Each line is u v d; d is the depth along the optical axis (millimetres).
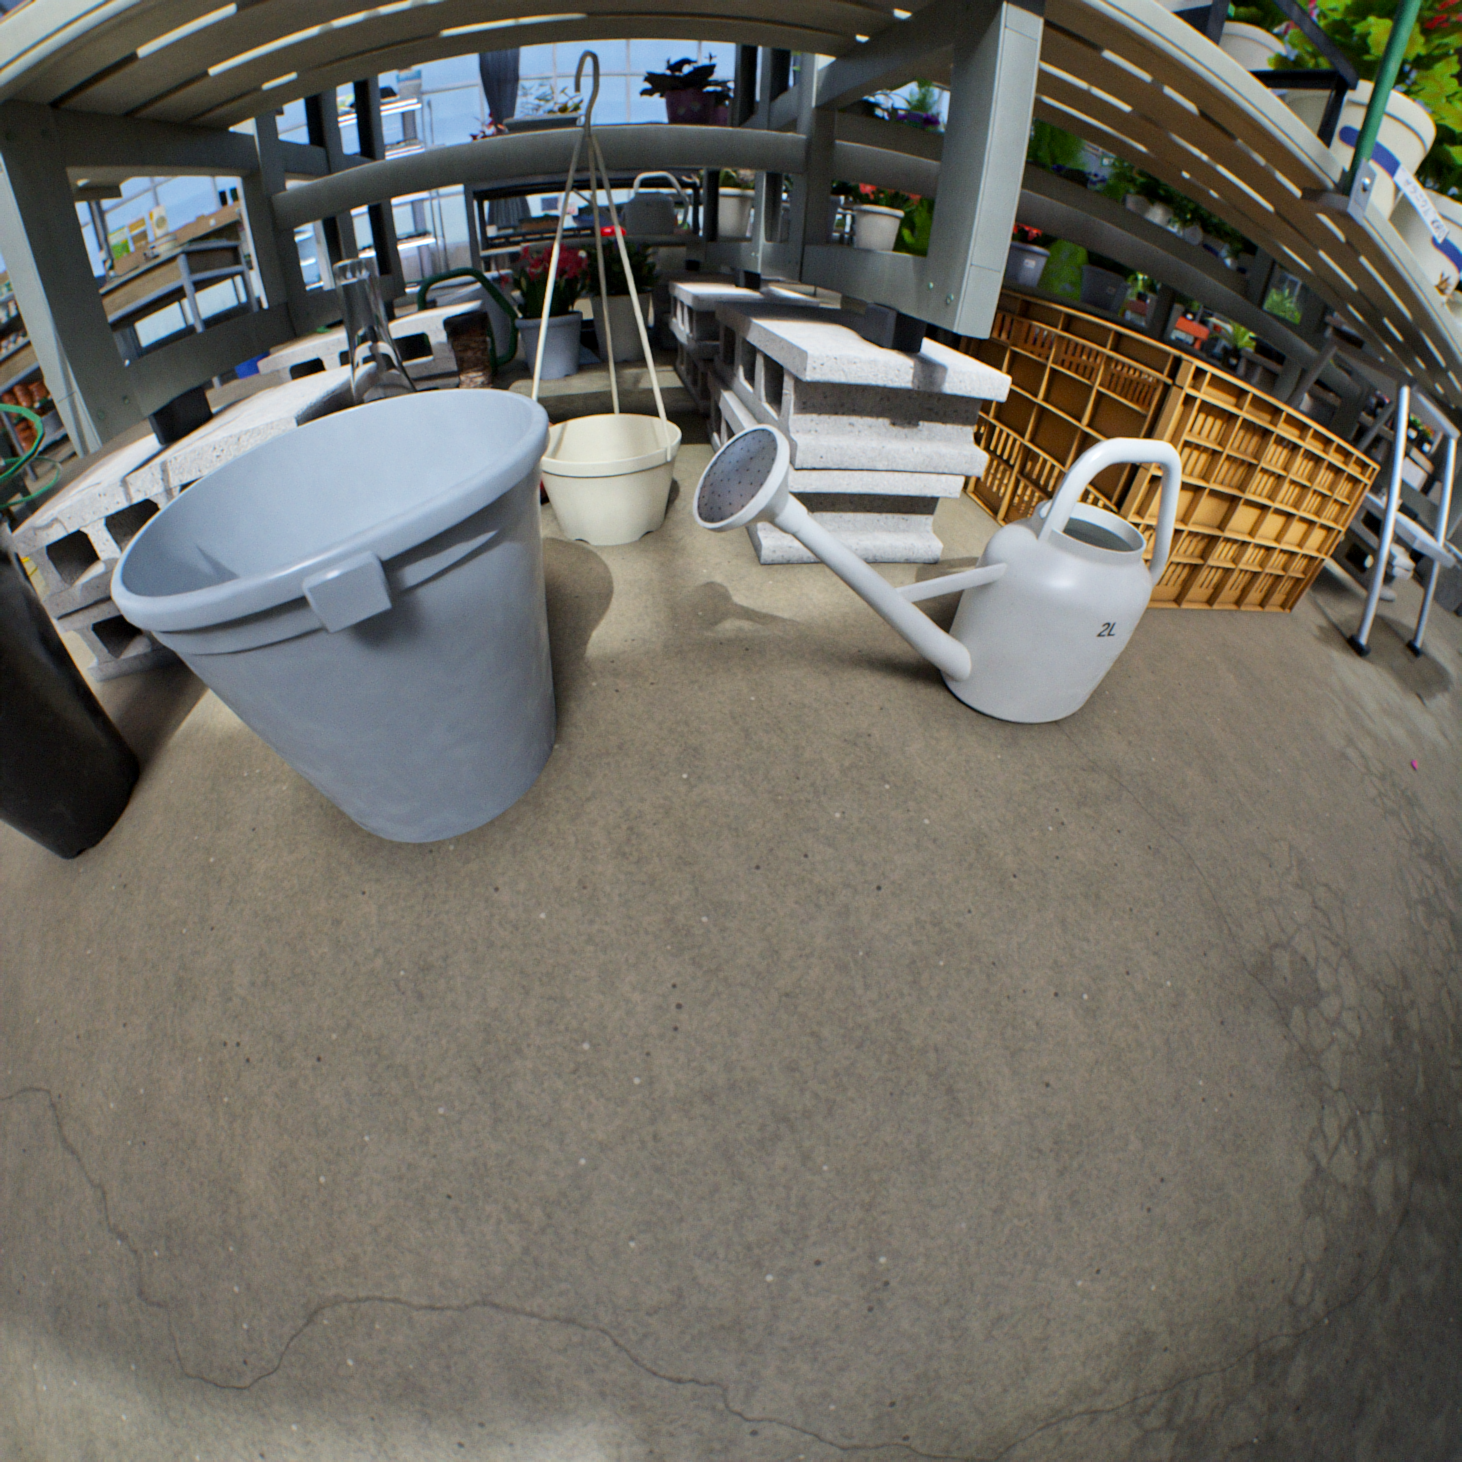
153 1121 162
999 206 224
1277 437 336
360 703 194
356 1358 112
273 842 289
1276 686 425
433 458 293
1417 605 748
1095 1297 133
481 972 250
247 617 142
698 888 287
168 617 129
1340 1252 95
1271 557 455
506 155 374
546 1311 146
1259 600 529
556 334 934
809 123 380
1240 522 422
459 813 286
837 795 329
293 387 364
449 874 285
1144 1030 222
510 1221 172
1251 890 272
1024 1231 164
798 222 485
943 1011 241
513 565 221
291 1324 115
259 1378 88
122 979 210
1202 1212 147
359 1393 100
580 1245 168
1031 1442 86
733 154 411
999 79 155
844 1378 126
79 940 217
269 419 286
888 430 429
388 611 174
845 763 346
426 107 2182
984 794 330
